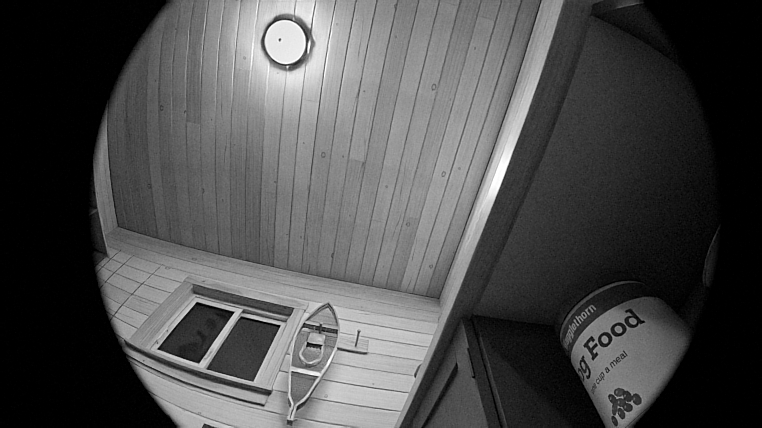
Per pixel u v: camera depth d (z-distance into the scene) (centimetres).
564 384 36.5
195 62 161.3
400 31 157.9
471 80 169.1
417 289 233.5
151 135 179.4
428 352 55.1
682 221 40.2
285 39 149.9
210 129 179.2
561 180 37.4
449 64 165.4
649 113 33.5
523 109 36.1
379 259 221.3
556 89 33.4
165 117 174.7
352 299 212.2
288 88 170.1
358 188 197.2
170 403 108.1
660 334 22.2
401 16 154.5
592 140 35.2
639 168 36.7
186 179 193.4
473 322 46.5
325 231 211.0
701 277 45.1
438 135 182.6
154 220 207.1
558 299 46.0
